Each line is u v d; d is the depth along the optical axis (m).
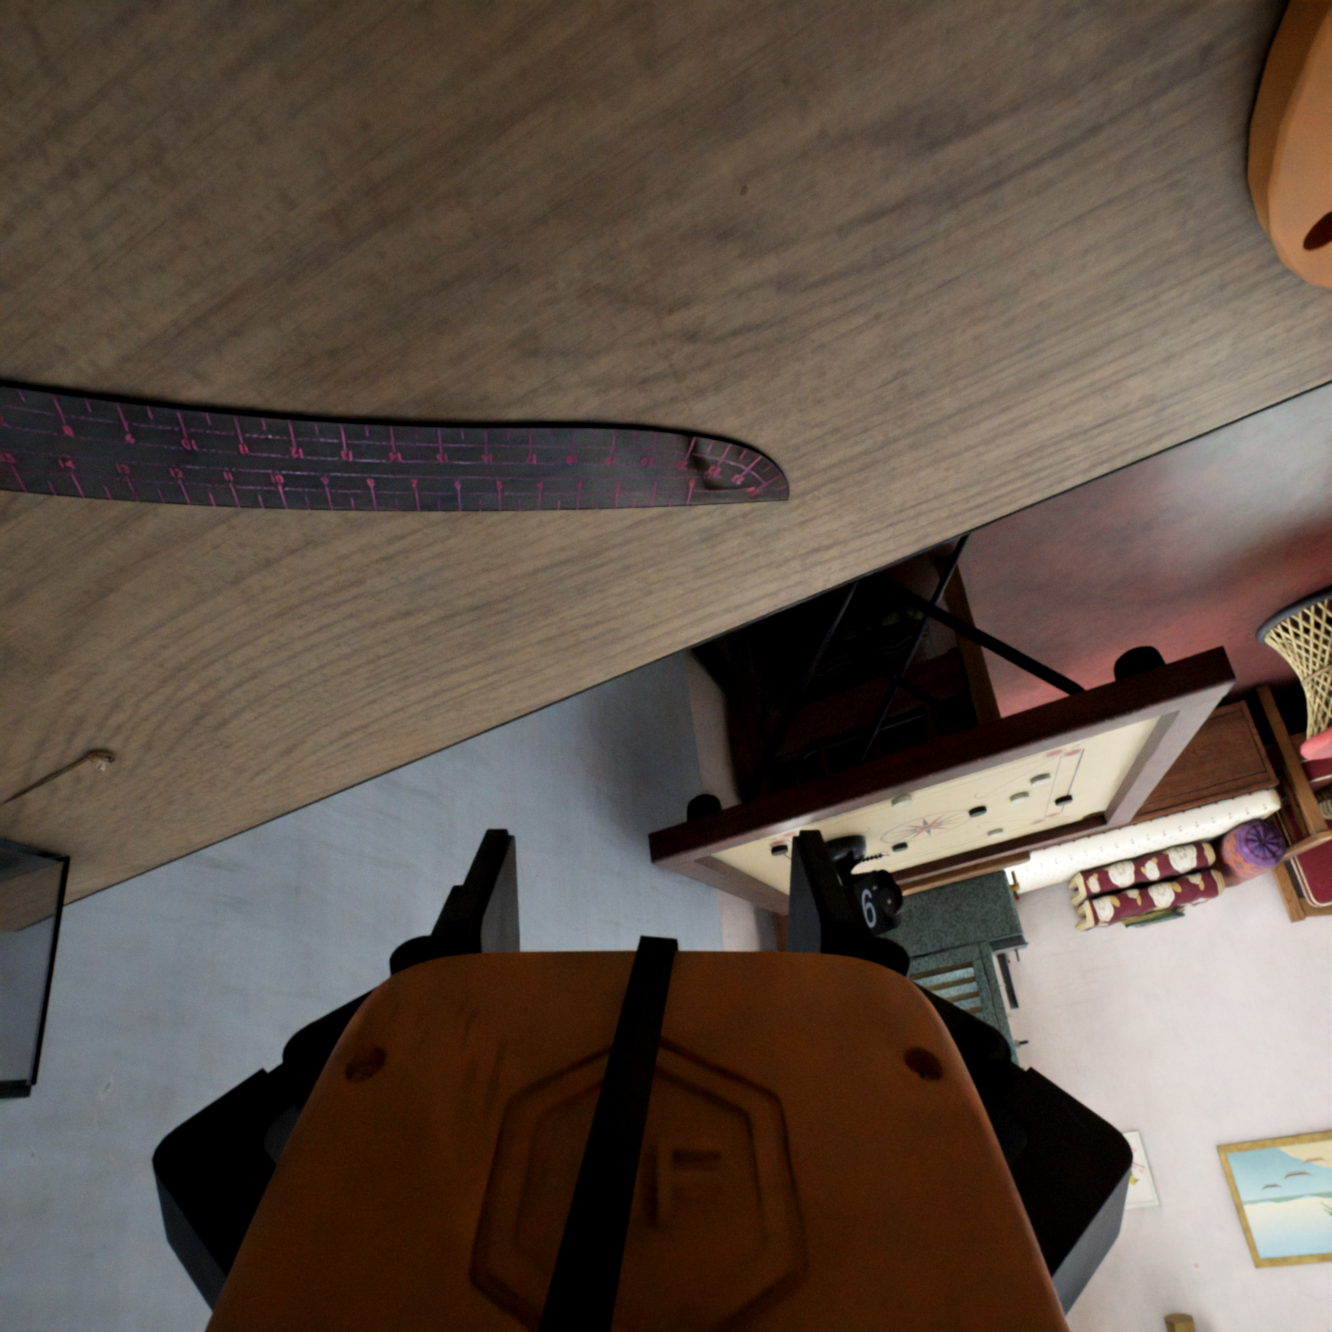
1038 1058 3.800
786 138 0.121
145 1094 0.455
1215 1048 3.517
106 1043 0.442
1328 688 2.449
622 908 1.135
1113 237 0.148
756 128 0.118
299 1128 0.096
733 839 1.043
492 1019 0.109
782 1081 0.099
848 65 0.113
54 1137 0.408
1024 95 0.121
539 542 0.197
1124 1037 3.674
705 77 0.111
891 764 0.972
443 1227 0.081
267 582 0.191
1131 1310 3.404
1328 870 3.382
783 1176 0.088
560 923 0.956
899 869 1.617
